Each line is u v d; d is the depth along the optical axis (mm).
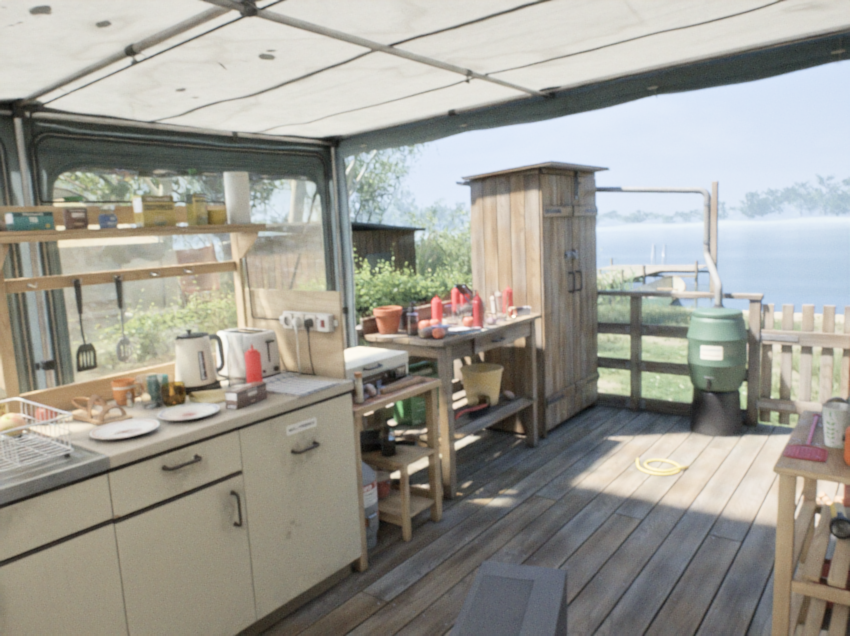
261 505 2270
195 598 2071
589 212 4708
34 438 1996
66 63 1793
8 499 1603
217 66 1900
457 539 3029
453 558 2859
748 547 2823
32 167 2256
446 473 3462
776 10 1784
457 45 1859
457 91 2473
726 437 4235
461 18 1643
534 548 2911
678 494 3403
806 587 1650
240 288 2870
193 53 1795
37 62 1752
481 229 4423
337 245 3438
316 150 3327
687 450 4034
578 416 4847
